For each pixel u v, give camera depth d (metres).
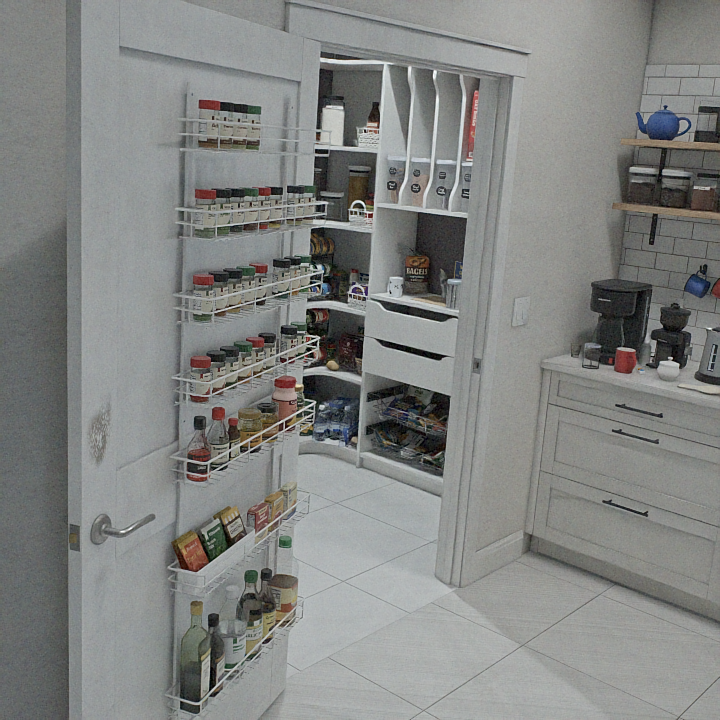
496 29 3.298
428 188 4.673
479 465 3.779
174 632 2.319
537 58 3.528
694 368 4.062
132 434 2.039
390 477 5.106
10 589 2.277
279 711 2.966
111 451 1.959
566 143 3.811
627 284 4.033
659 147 4.108
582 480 3.986
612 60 3.955
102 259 1.836
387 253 5.026
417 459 5.080
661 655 3.460
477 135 3.539
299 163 2.598
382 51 2.856
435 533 4.411
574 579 4.031
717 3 3.954
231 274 2.192
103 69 1.755
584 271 4.146
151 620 2.229
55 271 2.195
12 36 2.006
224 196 2.092
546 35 3.542
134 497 2.067
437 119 4.609
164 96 1.967
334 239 5.570
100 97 1.759
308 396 5.466
